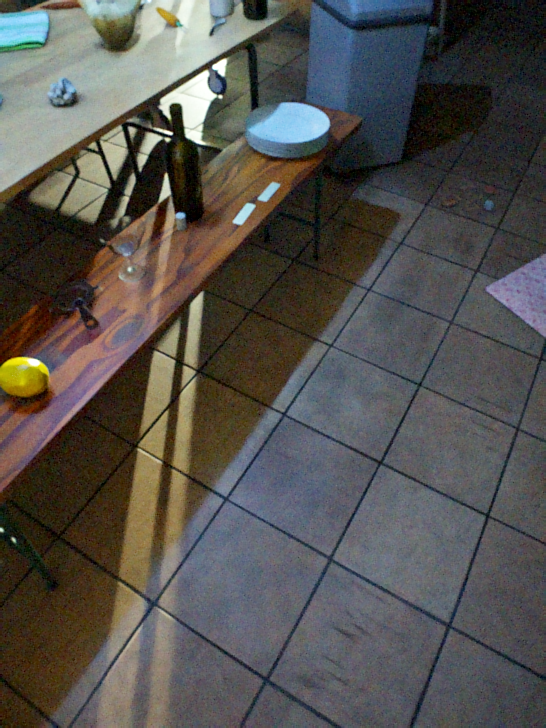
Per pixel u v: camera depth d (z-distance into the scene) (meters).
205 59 1.251
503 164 2.336
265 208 1.329
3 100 1.120
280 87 2.804
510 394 1.532
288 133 1.476
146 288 1.143
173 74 1.195
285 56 3.077
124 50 1.291
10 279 1.830
